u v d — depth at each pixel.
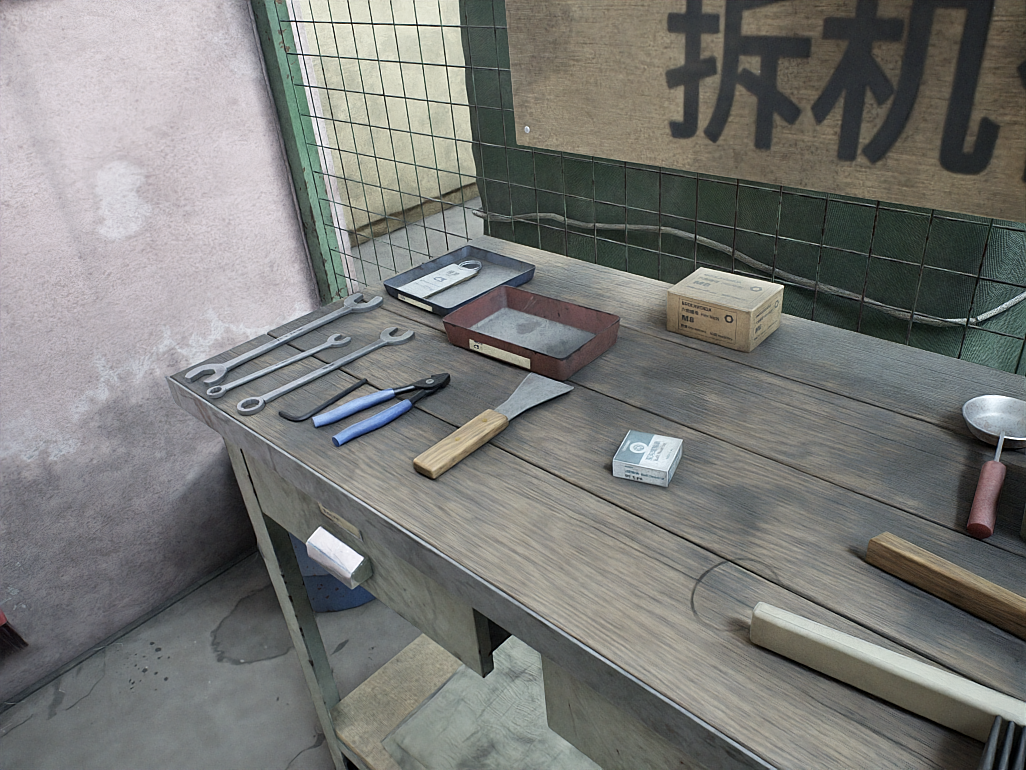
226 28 1.529
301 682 1.599
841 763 0.481
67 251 1.445
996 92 0.744
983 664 0.531
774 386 0.842
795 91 0.874
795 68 0.863
